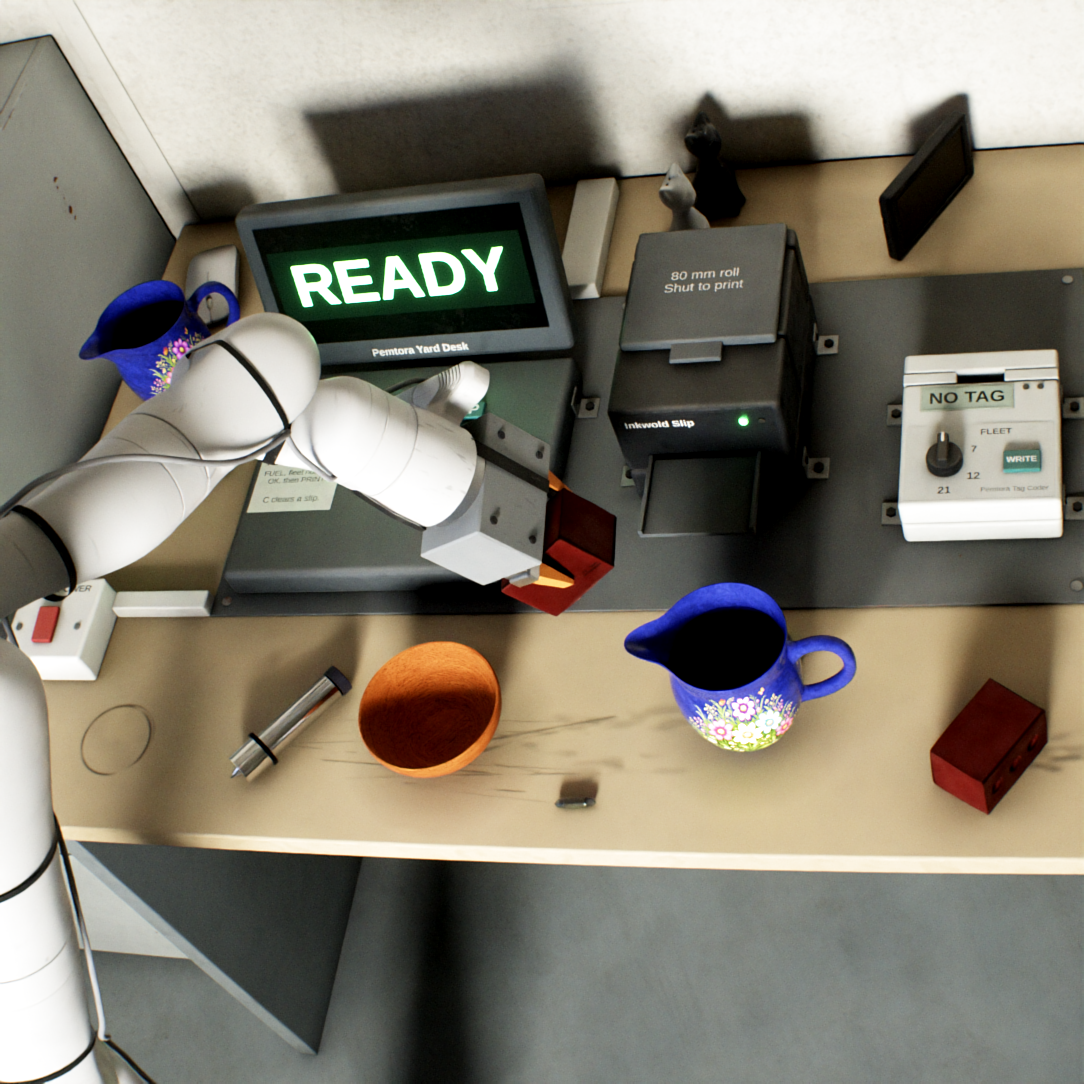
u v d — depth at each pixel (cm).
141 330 172.6
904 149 164.9
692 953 202.2
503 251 152.2
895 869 125.0
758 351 138.6
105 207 180.3
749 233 145.1
